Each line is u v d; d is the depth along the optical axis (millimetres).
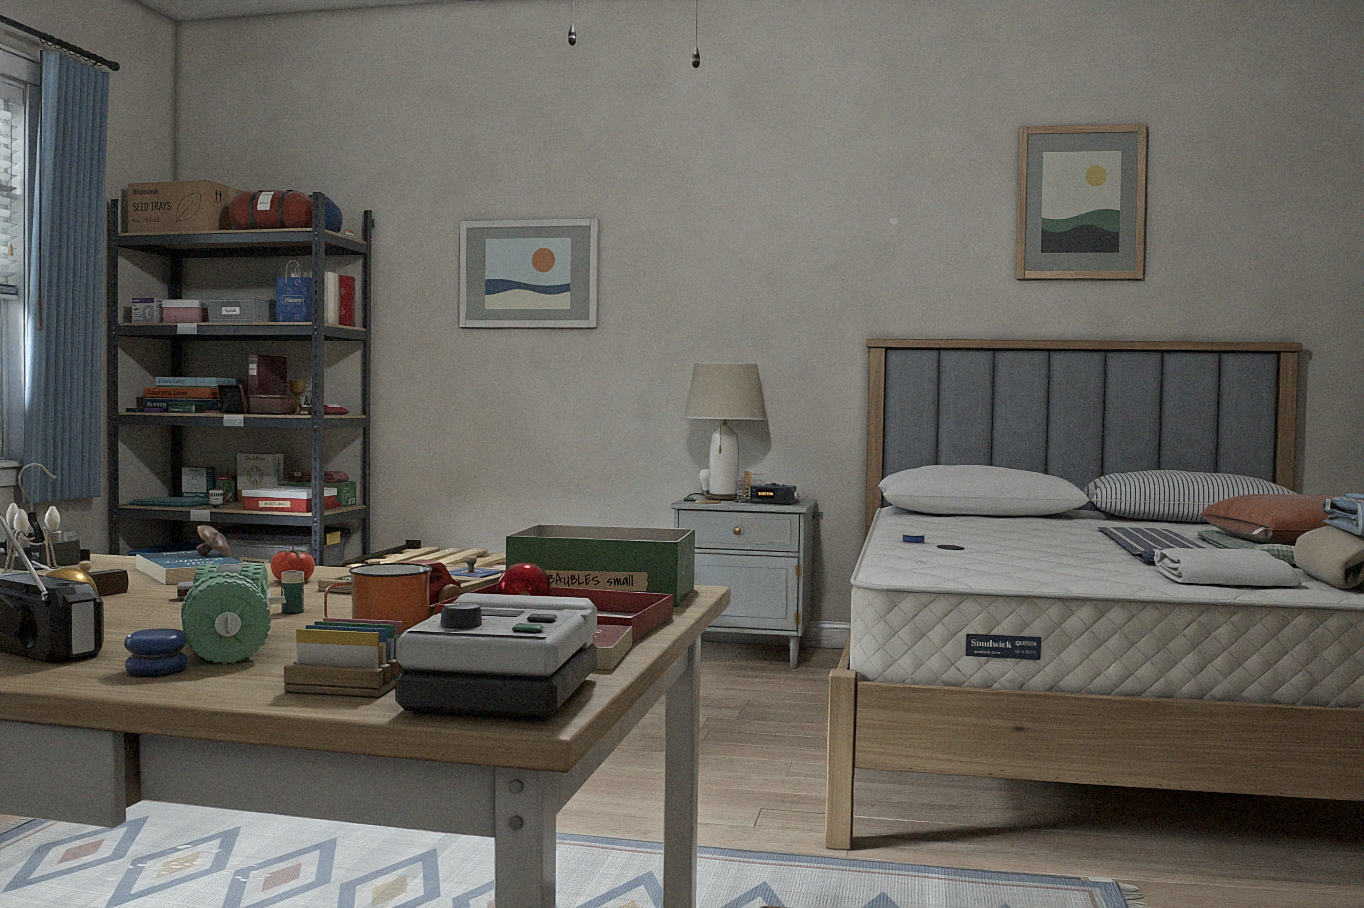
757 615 4233
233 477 4983
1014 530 3538
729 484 4436
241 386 4615
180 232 4592
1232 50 4220
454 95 4829
